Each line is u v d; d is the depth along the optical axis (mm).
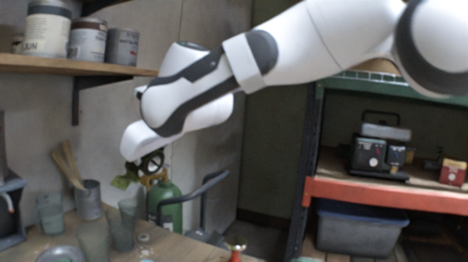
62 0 656
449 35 141
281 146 2392
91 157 882
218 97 331
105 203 891
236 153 2419
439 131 1783
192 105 342
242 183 2579
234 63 295
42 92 657
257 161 2498
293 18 288
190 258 635
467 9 131
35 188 648
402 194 1031
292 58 290
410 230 1413
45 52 398
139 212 1176
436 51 152
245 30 2287
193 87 335
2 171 468
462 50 138
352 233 1255
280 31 289
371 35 247
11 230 549
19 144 592
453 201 919
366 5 233
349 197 1142
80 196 731
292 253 1277
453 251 1139
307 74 307
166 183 1095
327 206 1373
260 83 312
